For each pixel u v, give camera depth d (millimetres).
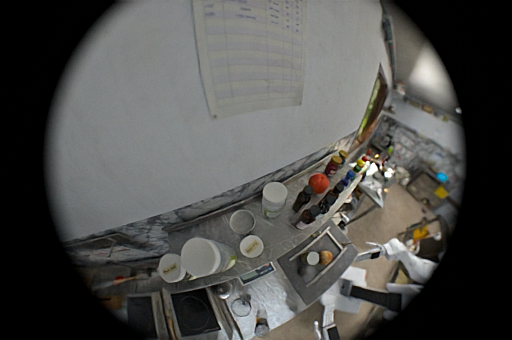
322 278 352
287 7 70
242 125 198
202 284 160
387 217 1047
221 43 92
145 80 77
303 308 244
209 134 178
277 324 189
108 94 53
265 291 363
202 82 121
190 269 104
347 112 366
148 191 171
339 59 176
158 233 272
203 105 143
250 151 247
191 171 204
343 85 248
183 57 86
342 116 361
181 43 72
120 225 161
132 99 80
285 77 166
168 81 96
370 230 1023
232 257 190
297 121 257
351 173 285
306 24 97
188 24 58
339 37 128
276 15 80
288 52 133
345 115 371
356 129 589
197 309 213
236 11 64
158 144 139
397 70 417
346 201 774
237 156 239
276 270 467
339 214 910
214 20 66
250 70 136
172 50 73
